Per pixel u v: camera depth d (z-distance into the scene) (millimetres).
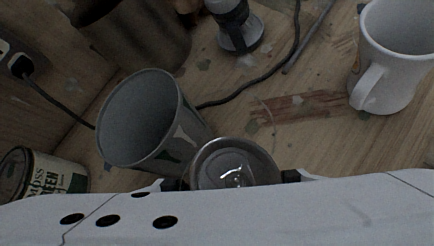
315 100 309
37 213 76
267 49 376
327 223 59
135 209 78
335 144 276
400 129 253
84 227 66
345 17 347
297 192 82
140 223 68
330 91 306
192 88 398
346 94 296
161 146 218
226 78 381
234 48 369
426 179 77
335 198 73
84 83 458
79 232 63
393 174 87
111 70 491
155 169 254
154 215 73
